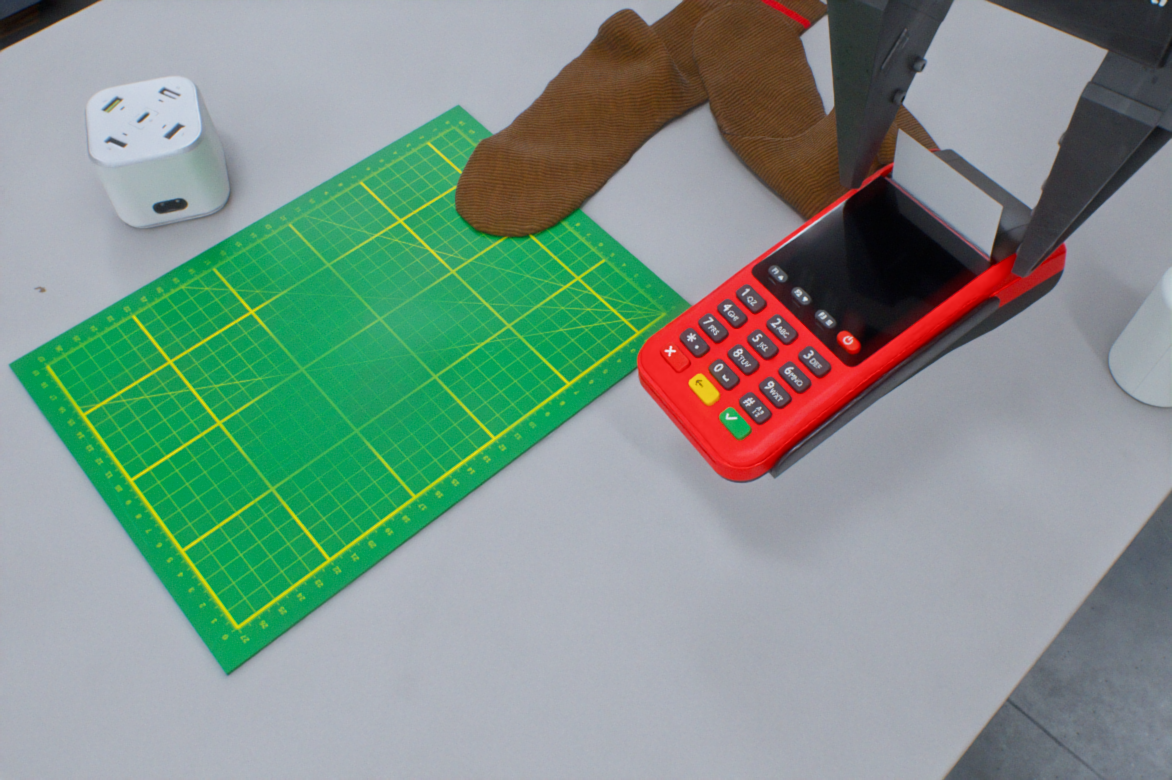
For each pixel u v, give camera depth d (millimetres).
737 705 477
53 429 551
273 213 630
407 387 564
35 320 589
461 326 586
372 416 554
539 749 466
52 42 714
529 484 536
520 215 626
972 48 720
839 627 497
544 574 510
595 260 613
